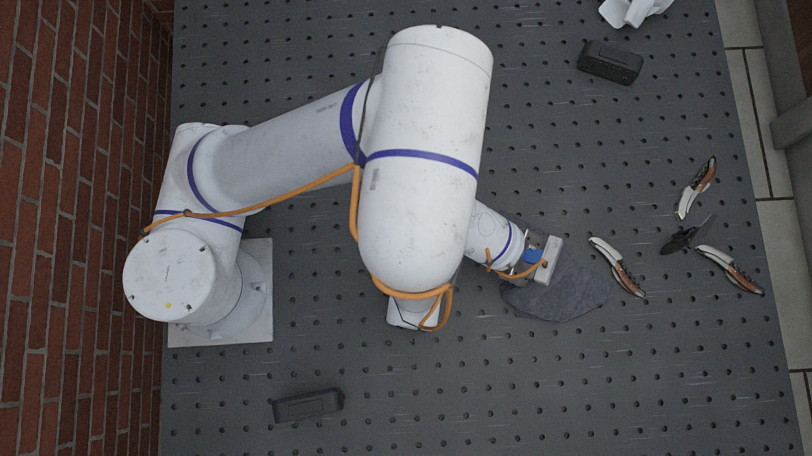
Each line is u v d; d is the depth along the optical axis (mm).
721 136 1348
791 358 2011
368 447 1220
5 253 1268
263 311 1264
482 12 1428
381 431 1216
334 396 1163
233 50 1416
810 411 1973
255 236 1313
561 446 1203
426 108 593
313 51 1412
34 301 1360
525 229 1190
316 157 741
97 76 1695
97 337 1628
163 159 2140
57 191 1473
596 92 1377
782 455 1192
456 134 595
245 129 1021
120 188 1804
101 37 1727
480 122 624
